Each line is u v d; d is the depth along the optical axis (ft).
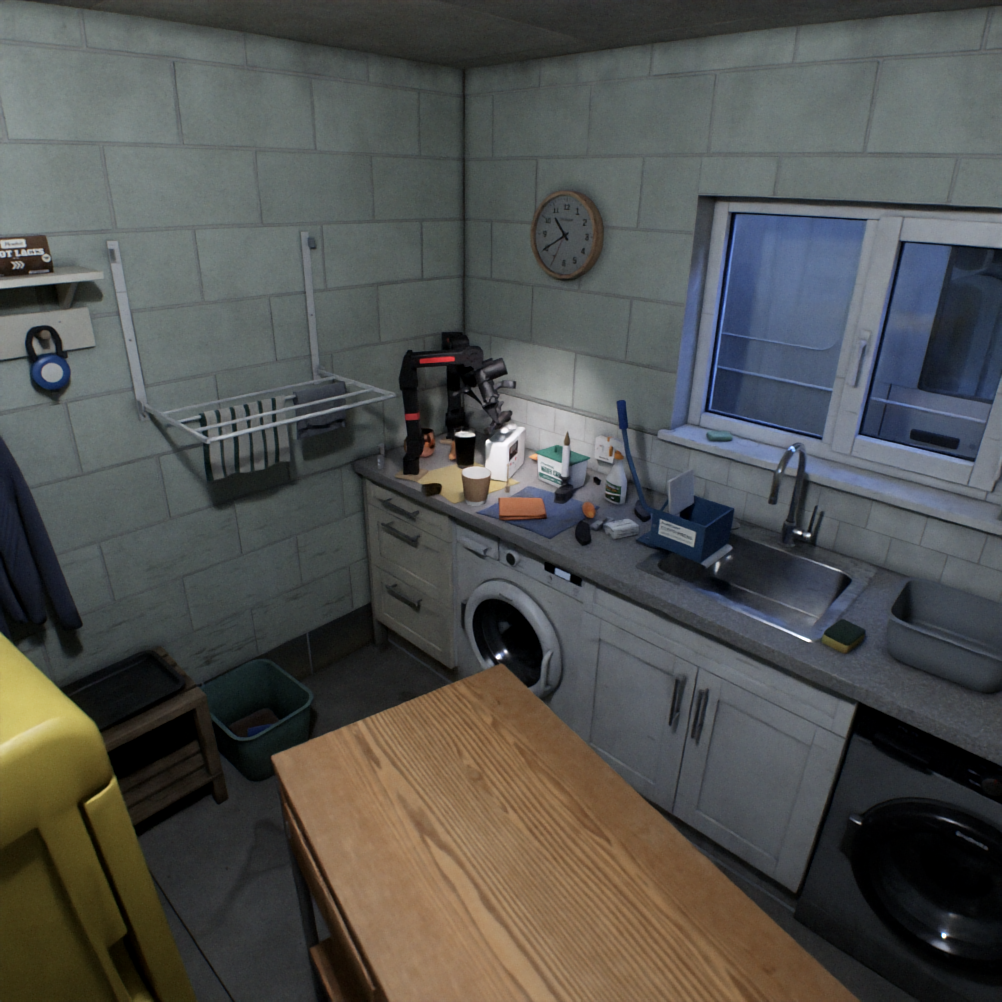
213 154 6.513
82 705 6.645
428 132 8.248
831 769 5.447
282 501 8.283
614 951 2.924
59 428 6.229
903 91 5.354
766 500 7.209
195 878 6.590
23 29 5.142
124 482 6.819
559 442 9.002
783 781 5.836
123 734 6.330
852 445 6.755
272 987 5.673
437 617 8.828
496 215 8.666
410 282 8.734
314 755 3.942
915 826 5.014
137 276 6.344
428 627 9.046
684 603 5.939
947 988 5.362
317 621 9.247
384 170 7.962
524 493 8.027
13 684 2.869
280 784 3.854
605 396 8.306
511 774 3.846
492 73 8.072
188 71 6.121
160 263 6.461
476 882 3.223
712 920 3.058
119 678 7.038
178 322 6.755
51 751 2.677
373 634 10.125
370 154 7.773
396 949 2.915
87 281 6.044
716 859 6.889
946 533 6.071
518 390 9.278
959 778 4.826
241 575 8.157
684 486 6.796
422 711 4.304
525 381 9.143
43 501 6.304
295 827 3.687
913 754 4.947
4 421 5.878
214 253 6.812
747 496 7.350
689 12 5.485
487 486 7.641
